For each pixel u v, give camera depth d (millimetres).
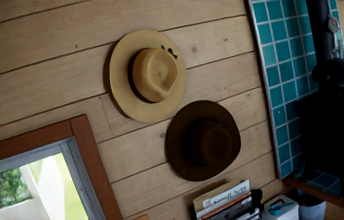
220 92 1128
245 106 1188
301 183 1214
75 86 900
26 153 928
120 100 930
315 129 1118
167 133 1053
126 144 993
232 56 1146
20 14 800
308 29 1259
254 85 1196
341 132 988
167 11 1001
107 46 929
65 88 887
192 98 1079
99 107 940
